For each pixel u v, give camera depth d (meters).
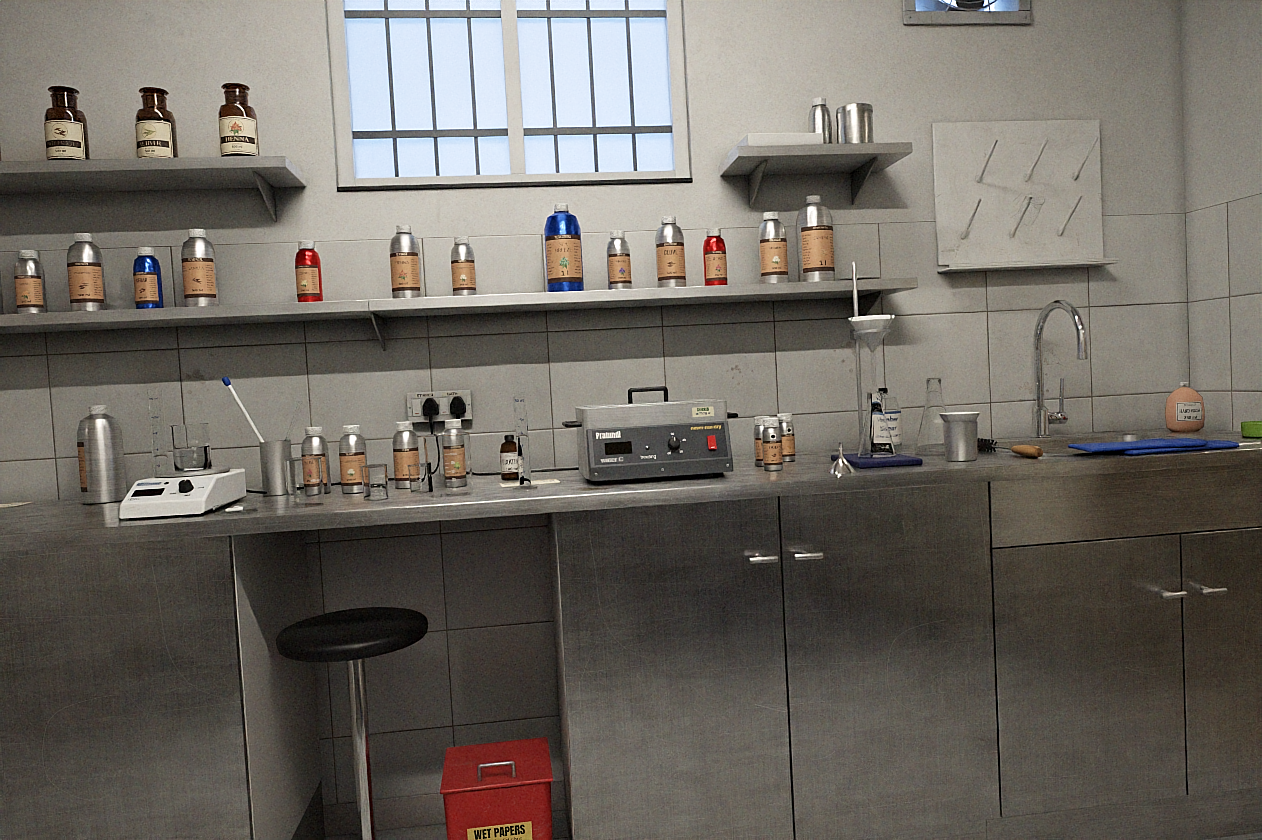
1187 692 1.955
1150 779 1.951
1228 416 2.433
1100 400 2.532
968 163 2.445
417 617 1.924
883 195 2.431
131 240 2.196
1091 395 2.528
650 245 2.356
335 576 2.286
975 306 2.475
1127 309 2.532
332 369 2.267
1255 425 2.131
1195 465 1.894
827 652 1.849
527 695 2.359
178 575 1.683
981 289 2.476
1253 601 1.967
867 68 2.412
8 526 1.717
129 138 2.187
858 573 1.851
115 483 2.056
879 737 1.870
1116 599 1.926
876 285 2.225
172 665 1.688
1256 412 2.340
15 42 2.147
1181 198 2.541
